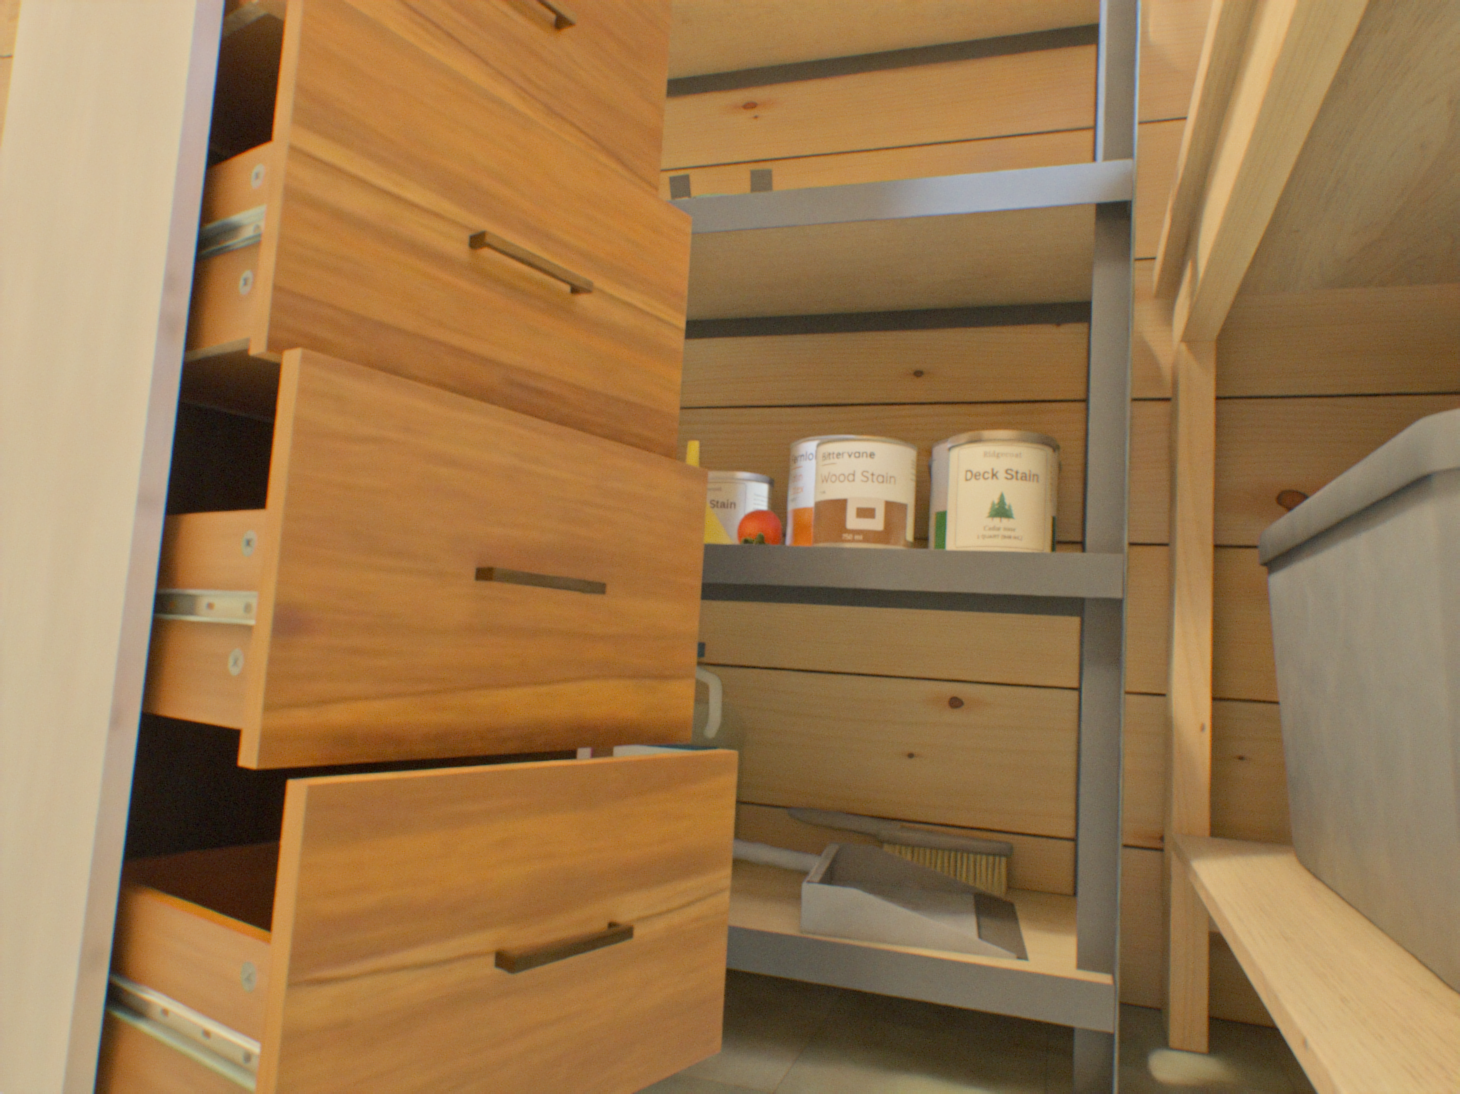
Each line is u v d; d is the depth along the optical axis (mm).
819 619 1398
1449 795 567
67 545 640
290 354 549
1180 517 1151
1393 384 1214
